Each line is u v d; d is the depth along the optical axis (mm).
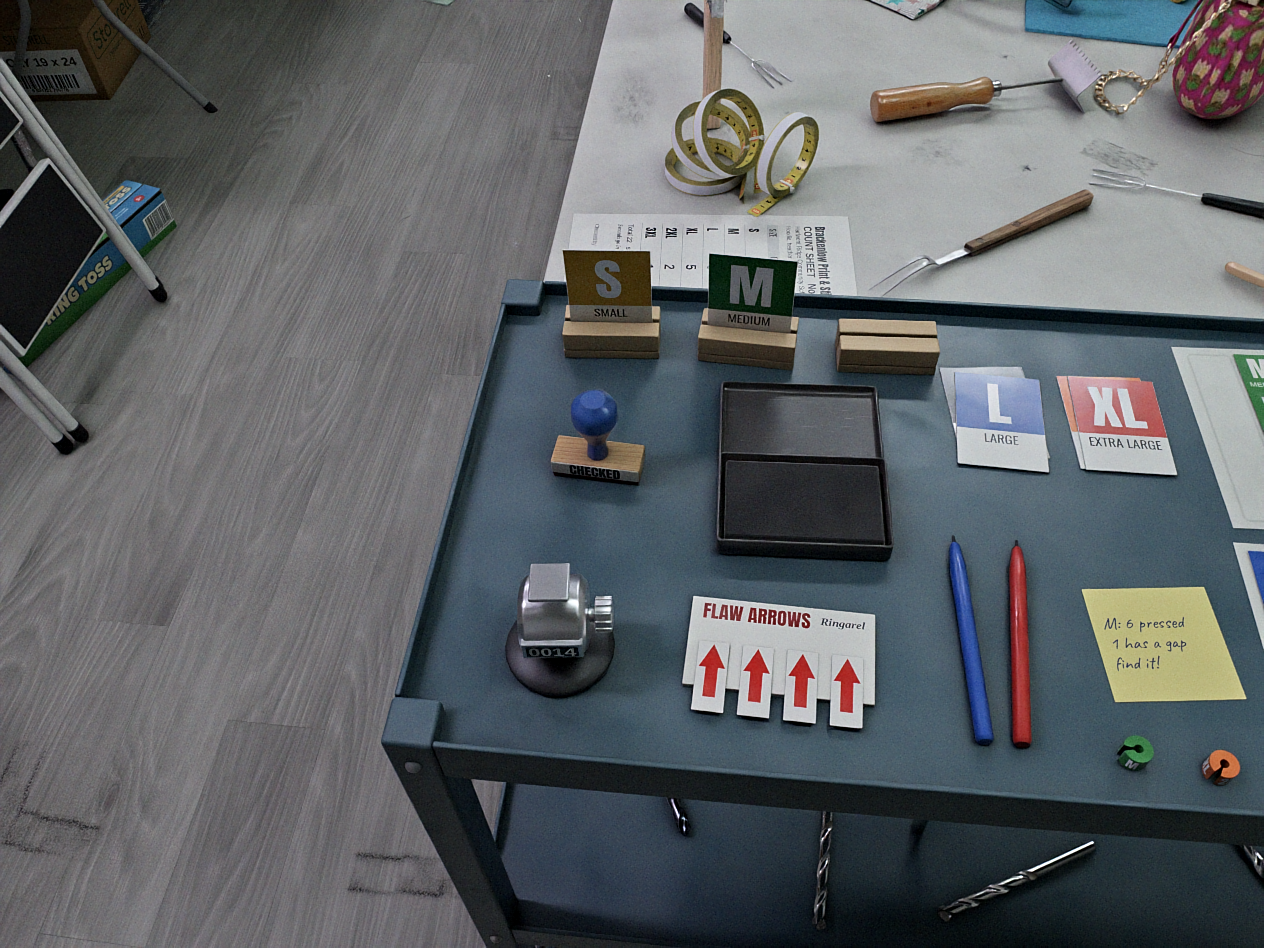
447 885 1410
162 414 1971
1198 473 701
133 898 1409
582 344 776
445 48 2771
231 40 2841
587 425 665
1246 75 1081
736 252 1041
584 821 922
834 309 812
